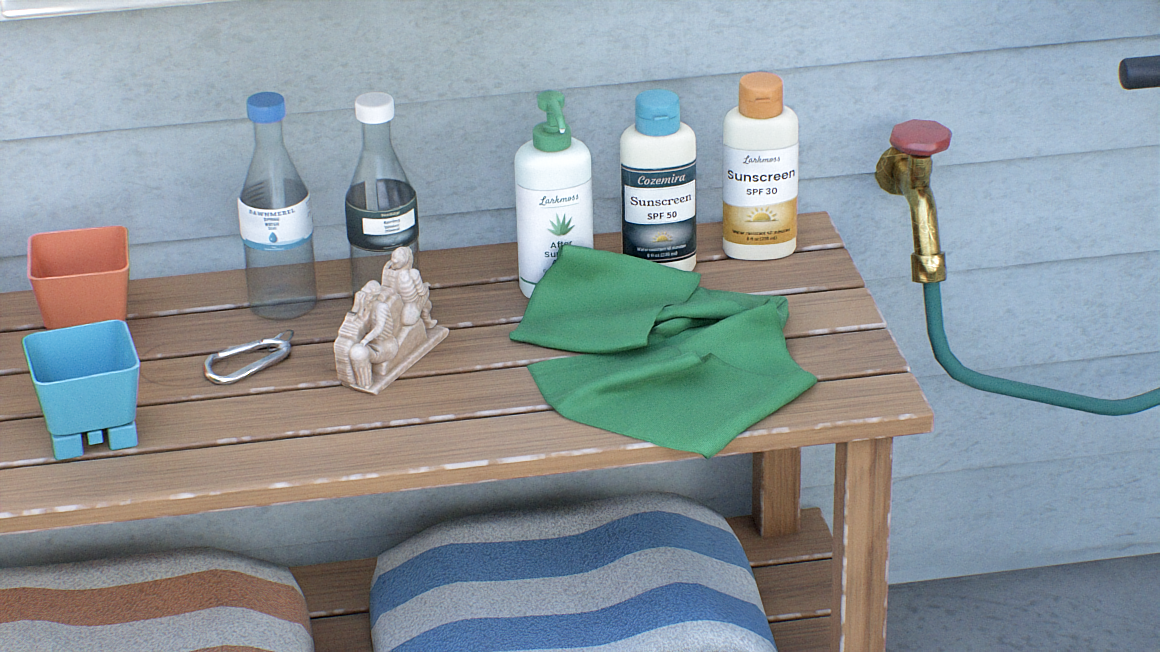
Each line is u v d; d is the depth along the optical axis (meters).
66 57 2.384
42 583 2.510
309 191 2.485
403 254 2.300
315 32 2.411
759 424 2.229
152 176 2.453
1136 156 2.614
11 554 2.622
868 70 2.521
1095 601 2.785
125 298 2.338
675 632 2.414
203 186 2.466
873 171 2.570
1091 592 2.799
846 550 2.308
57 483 2.177
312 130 2.458
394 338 2.300
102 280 2.318
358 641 2.538
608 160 2.520
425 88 2.453
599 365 2.310
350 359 2.267
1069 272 2.666
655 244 2.420
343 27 2.414
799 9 2.477
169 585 2.516
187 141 2.444
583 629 2.447
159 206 2.468
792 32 2.486
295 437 2.236
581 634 2.440
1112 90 2.572
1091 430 2.760
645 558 2.508
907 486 2.760
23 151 2.422
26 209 2.448
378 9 2.411
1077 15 2.525
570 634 2.440
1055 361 2.710
